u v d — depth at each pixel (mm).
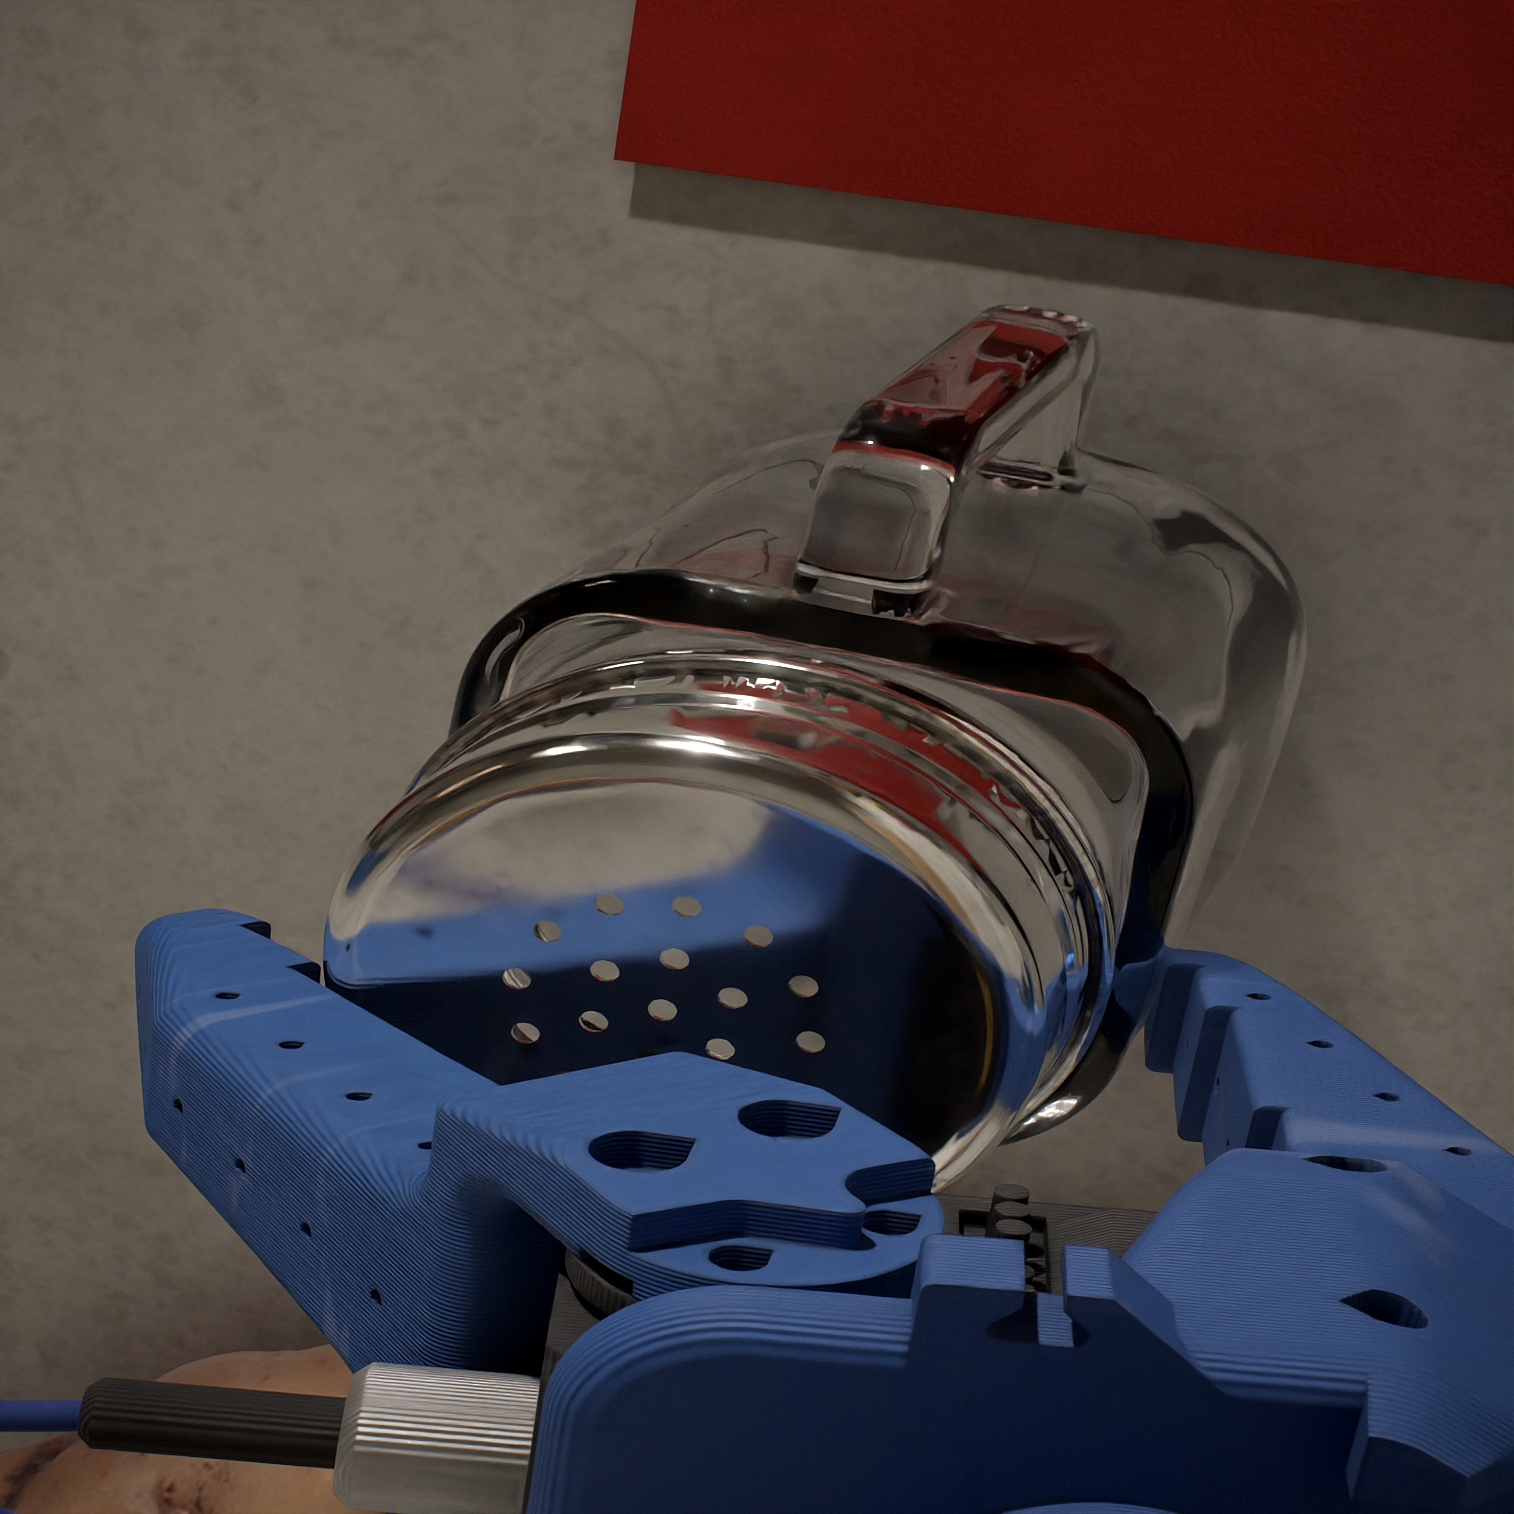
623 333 356
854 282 348
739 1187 225
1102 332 345
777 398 355
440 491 367
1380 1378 212
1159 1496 216
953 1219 239
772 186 346
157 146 359
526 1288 243
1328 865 361
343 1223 253
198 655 381
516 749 270
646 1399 213
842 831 264
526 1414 240
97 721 387
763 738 267
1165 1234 224
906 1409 213
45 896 398
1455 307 336
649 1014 274
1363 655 351
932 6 334
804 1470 215
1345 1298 219
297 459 370
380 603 374
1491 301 335
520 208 353
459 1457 238
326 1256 256
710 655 280
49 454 376
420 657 375
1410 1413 211
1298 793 359
